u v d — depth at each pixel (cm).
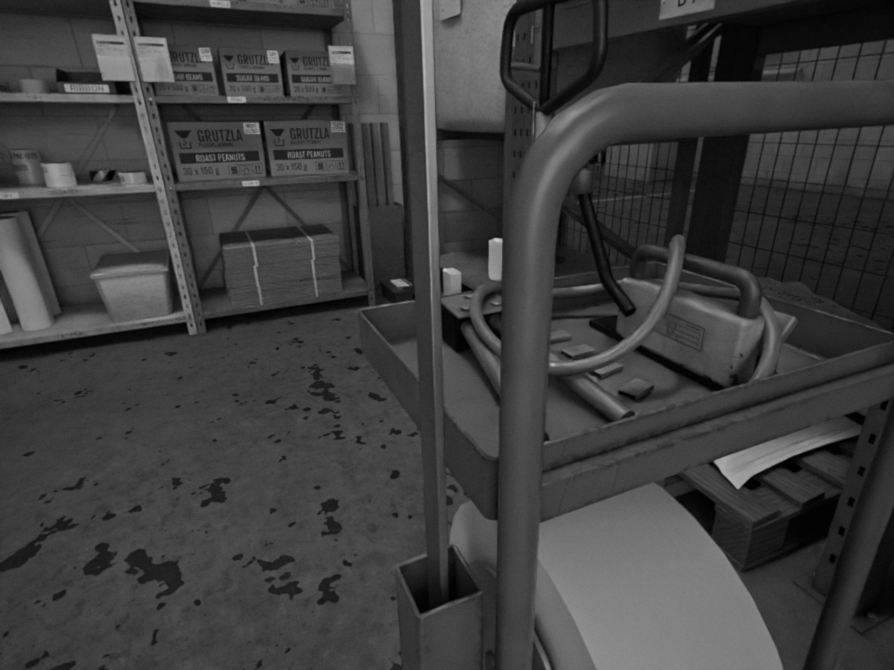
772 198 624.6
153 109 227.9
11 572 129.4
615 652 48.1
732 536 125.8
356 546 133.8
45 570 129.6
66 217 265.8
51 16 239.3
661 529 57.3
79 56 247.4
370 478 158.5
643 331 45.3
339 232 324.1
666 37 223.5
